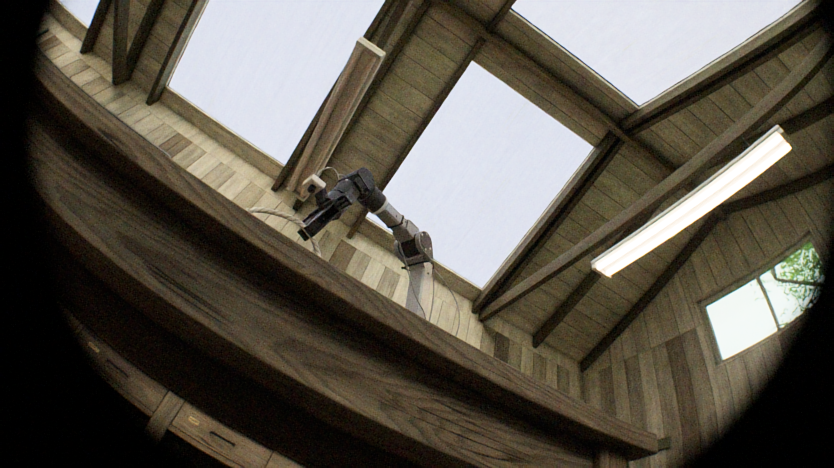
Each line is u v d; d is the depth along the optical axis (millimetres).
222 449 1153
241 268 419
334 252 2712
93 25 2522
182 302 358
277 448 636
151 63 2678
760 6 1711
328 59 2705
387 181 2761
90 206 362
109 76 2605
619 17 2156
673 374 2369
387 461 720
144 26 2528
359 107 2644
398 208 2950
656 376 2481
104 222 362
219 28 2660
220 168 2662
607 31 2261
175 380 621
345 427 698
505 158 2852
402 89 2707
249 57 2706
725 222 2741
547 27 2432
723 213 2770
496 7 2441
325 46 2685
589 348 3185
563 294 3061
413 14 2594
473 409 446
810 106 1893
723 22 1878
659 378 2448
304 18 2644
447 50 2644
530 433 459
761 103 1642
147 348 629
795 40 1618
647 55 2255
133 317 651
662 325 2720
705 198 1662
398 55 2655
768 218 2395
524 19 2441
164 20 2607
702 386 2113
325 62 2710
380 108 2739
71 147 388
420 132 2678
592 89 2602
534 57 2615
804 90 1851
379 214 934
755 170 1533
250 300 400
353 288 435
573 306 2979
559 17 2338
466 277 3076
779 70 1860
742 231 2549
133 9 2587
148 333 649
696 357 2294
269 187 2790
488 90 2742
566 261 2405
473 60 2658
